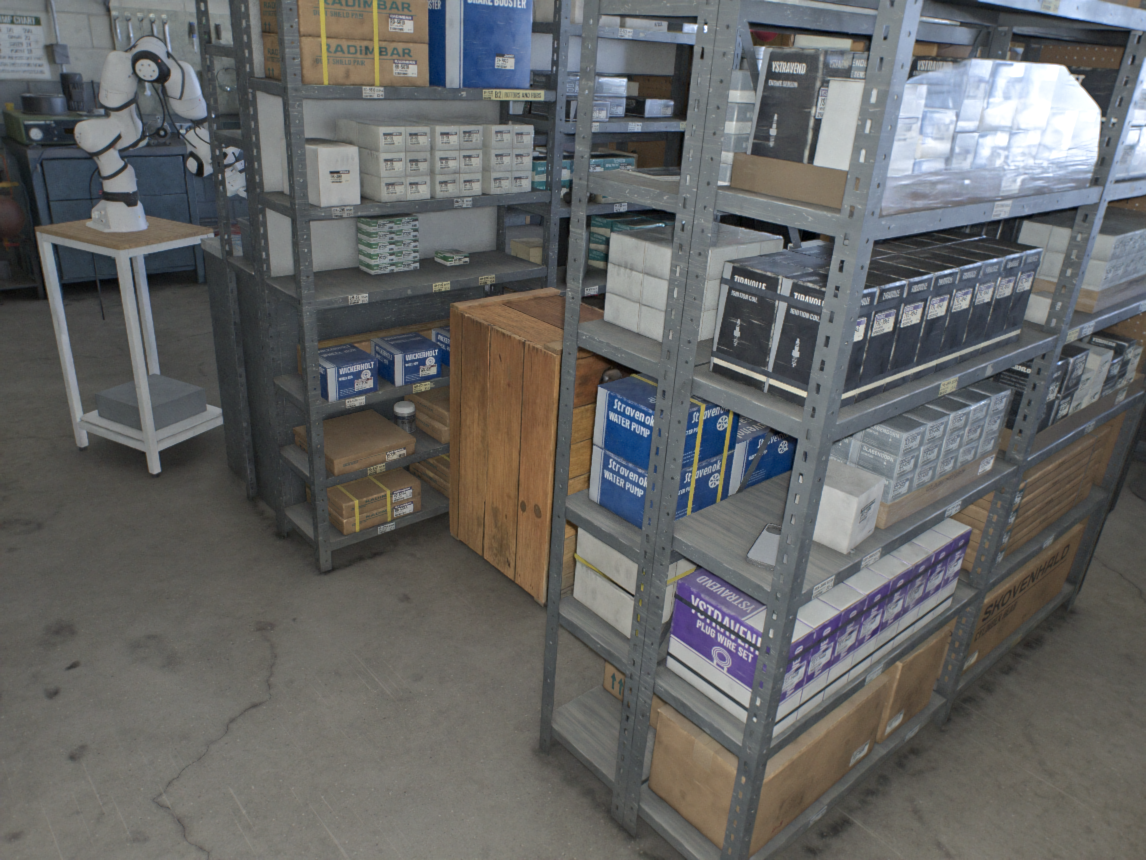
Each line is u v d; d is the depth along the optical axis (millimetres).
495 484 2764
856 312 1258
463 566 2902
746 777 1617
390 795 2012
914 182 1259
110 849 1837
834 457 1747
